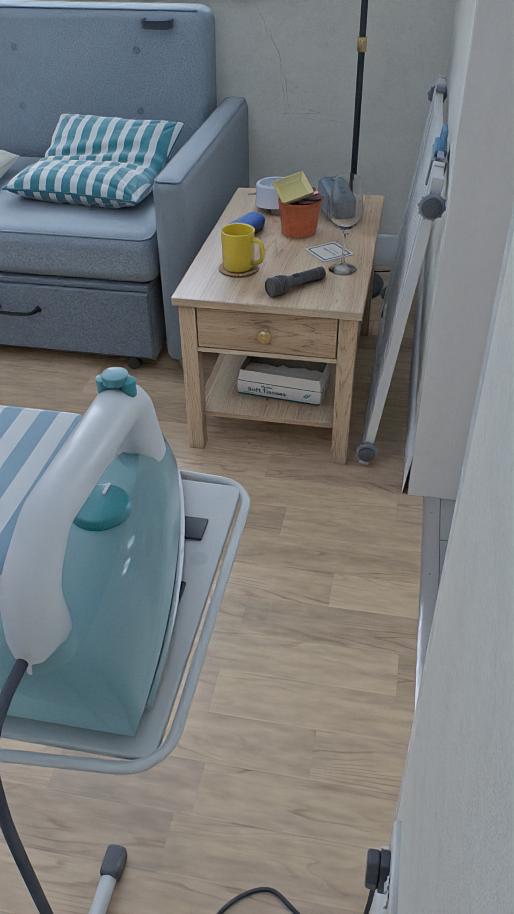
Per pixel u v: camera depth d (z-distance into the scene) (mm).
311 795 1347
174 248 2148
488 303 1615
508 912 328
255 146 2850
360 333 2591
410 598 1694
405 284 1730
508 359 502
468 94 1384
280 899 1215
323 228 2157
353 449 2111
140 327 2309
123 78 2571
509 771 357
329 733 1440
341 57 2618
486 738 428
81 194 2279
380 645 1596
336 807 1329
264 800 1340
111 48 2528
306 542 1833
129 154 2385
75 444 475
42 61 2590
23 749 1420
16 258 2255
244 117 2676
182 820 1314
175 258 2166
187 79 2535
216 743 1426
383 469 2043
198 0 2594
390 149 2768
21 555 419
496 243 1536
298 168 2869
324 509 1923
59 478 448
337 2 2522
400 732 1440
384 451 2103
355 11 2528
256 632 1626
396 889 898
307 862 1258
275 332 1856
